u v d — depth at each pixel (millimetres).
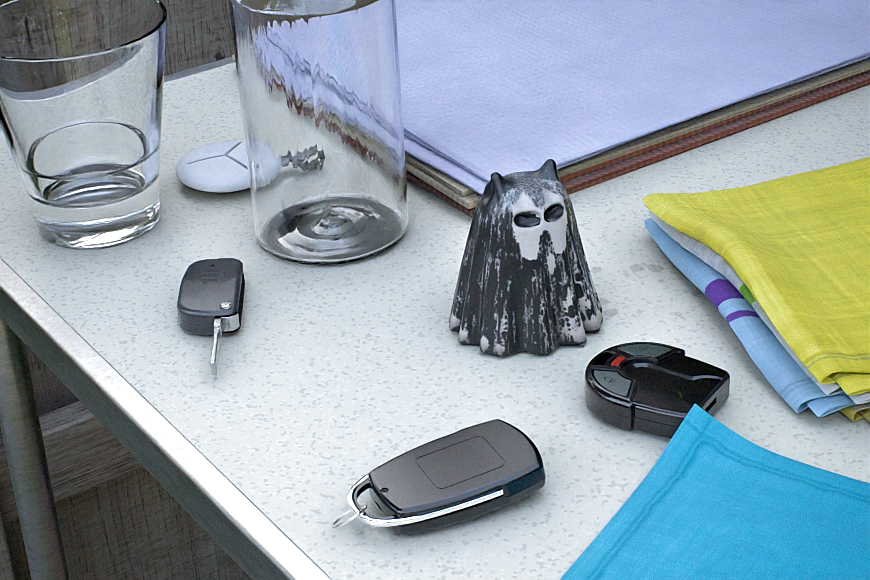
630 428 617
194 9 1132
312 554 567
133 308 717
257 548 573
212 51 1154
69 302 724
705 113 837
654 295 706
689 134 828
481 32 925
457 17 944
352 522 581
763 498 580
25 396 911
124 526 1272
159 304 719
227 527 591
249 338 691
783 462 597
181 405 650
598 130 807
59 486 1163
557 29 924
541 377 655
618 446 613
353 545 570
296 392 654
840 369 609
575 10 948
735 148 825
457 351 675
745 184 791
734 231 686
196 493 607
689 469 595
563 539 568
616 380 624
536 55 892
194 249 761
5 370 897
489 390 649
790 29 908
